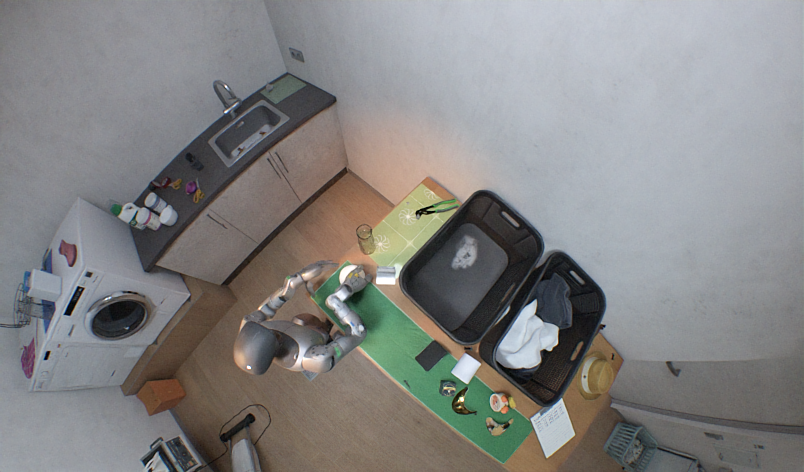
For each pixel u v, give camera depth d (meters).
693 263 0.401
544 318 0.916
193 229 1.170
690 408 0.637
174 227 1.057
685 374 0.630
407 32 0.662
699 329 0.445
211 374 1.611
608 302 0.861
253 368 0.496
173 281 1.252
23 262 0.461
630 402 1.247
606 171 0.534
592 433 1.383
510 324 0.788
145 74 0.712
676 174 0.343
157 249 1.017
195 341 1.618
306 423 1.523
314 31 0.929
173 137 1.123
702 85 0.167
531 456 0.816
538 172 0.759
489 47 0.529
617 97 0.366
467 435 0.878
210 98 1.158
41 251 0.580
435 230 1.188
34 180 0.417
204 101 1.139
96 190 0.827
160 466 0.598
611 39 0.276
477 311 1.001
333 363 0.737
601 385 0.823
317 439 1.482
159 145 1.070
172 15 0.594
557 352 0.890
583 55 0.359
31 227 0.476
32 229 0.486
